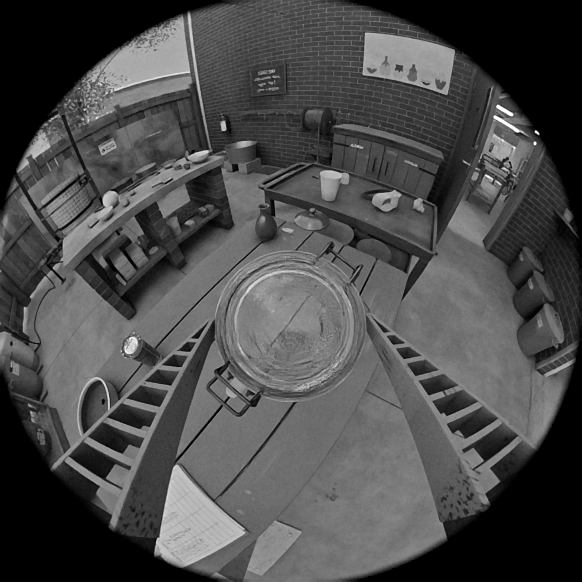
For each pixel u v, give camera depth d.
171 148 2.841
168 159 2.936
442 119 1.190
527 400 0.709
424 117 1.307
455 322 1.260
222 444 0.342
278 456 0.329
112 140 1.802
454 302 1.372
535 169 0.713
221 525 0.213
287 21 0.927
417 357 0.071
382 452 0.809
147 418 0.052
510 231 1.402
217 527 0.208
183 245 1.865
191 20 0.954
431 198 1.975
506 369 0.939
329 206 0.718
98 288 1.001
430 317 1.306
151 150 2.529
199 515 0.223
